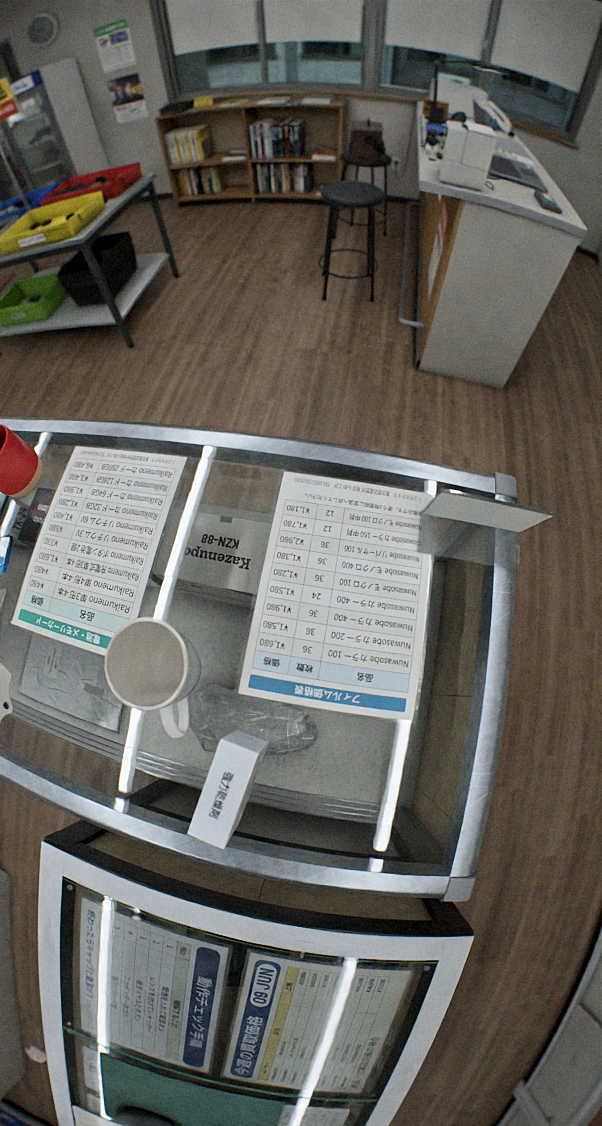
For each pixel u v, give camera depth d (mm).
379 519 519
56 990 284
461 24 934
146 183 1375
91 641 468
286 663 462
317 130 1912
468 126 711
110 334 1906
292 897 438
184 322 1905
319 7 966
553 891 1028
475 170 829
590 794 1152
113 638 371
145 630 407
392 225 2275
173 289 2021
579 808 1138
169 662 455
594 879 1024
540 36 822
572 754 1212
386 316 1899
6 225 1188
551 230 929
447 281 1271
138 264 1862
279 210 2360
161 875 402
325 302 1937
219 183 2313
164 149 1923
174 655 458
